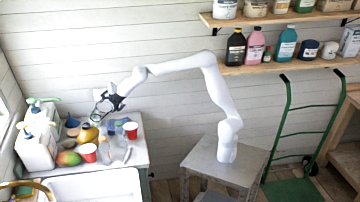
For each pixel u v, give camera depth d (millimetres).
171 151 2332
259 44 1651
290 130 2387
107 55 1690
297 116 2288
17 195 1390
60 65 1686
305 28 1776
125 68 1766
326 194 2408
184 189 1820
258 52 1686
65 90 1805
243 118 2209
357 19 1789
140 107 1984
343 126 2322
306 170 2560
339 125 2306
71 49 1632
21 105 1726
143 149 1690
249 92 2046
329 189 2449
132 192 1673
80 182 1546
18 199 1279
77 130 1812
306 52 1730
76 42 1610
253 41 1631
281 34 1664
